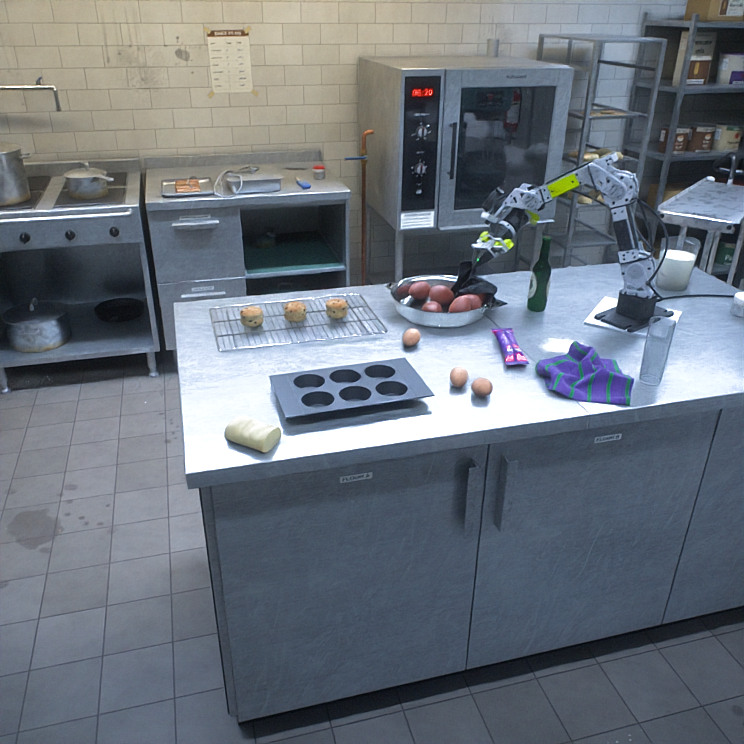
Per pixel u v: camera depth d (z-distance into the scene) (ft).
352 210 13.814
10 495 9.008
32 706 6.337
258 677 5.650
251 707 5.787
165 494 9.053
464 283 6.885
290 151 12.933
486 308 6.548
